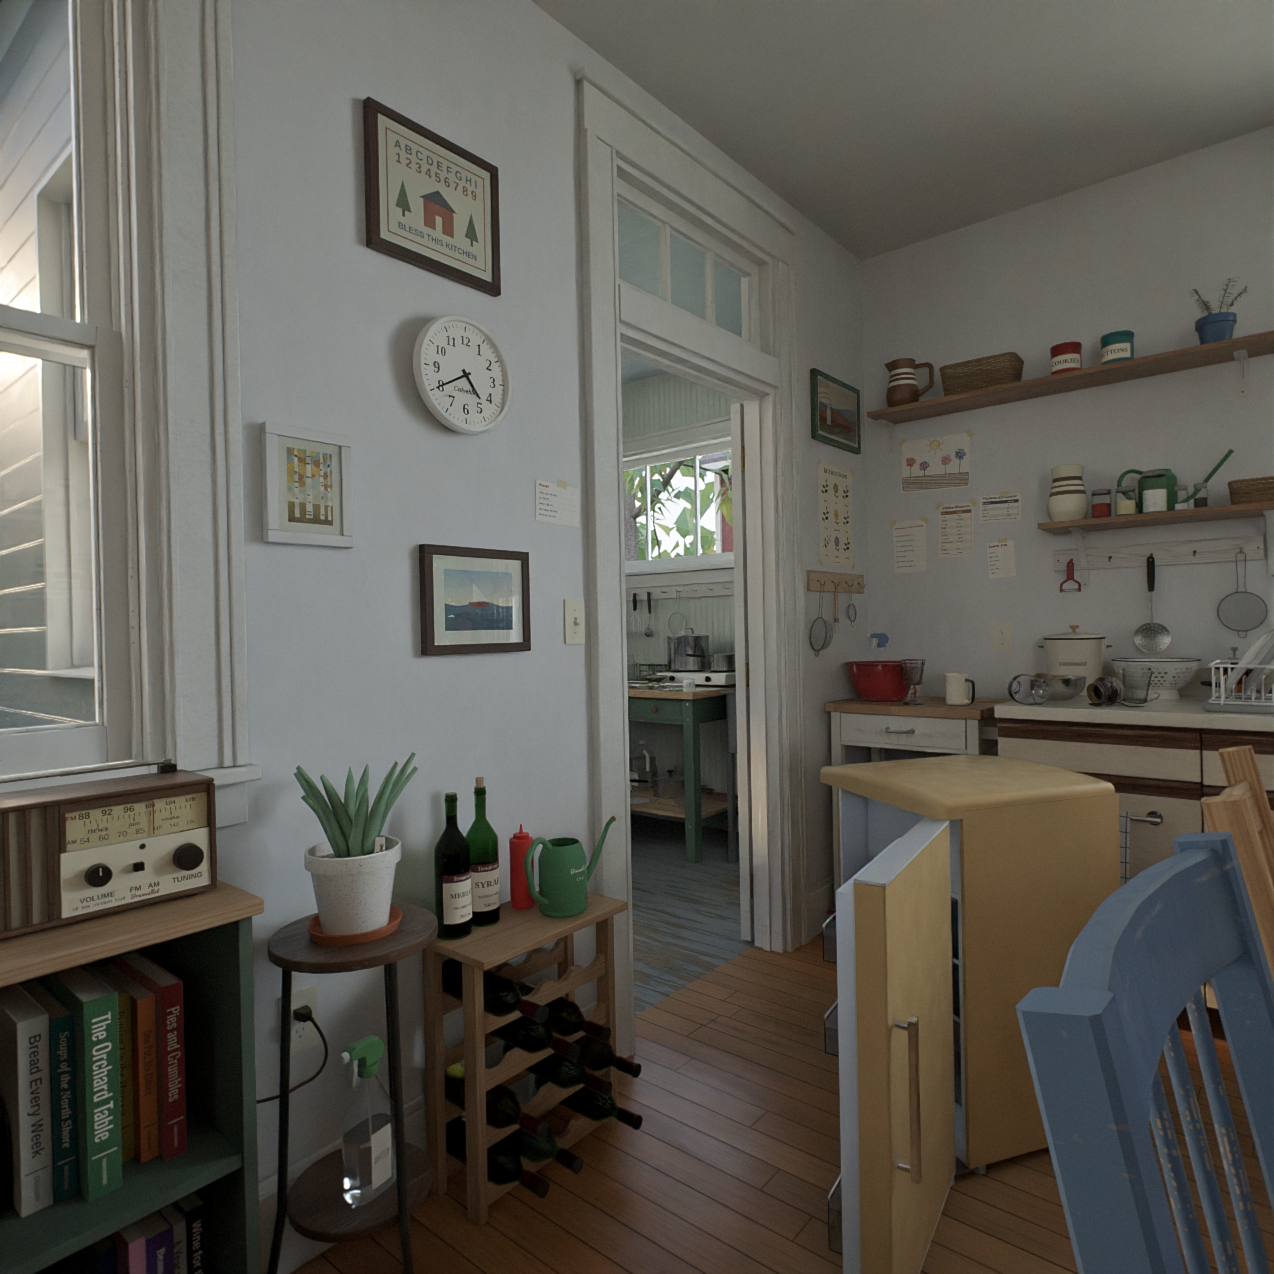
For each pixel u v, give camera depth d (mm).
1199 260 2704
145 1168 1116
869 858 2138
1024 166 2778
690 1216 1605
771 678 2900
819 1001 2514
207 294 1389
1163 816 2248
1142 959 483
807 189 2895
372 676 1644
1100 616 2912
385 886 1382
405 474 1710
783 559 2893
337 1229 1297
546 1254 1515
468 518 1836
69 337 1289
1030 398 3043
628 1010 2213
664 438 4914
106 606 1324
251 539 1460
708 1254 1506
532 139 2002
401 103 1713
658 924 3200
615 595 2193
